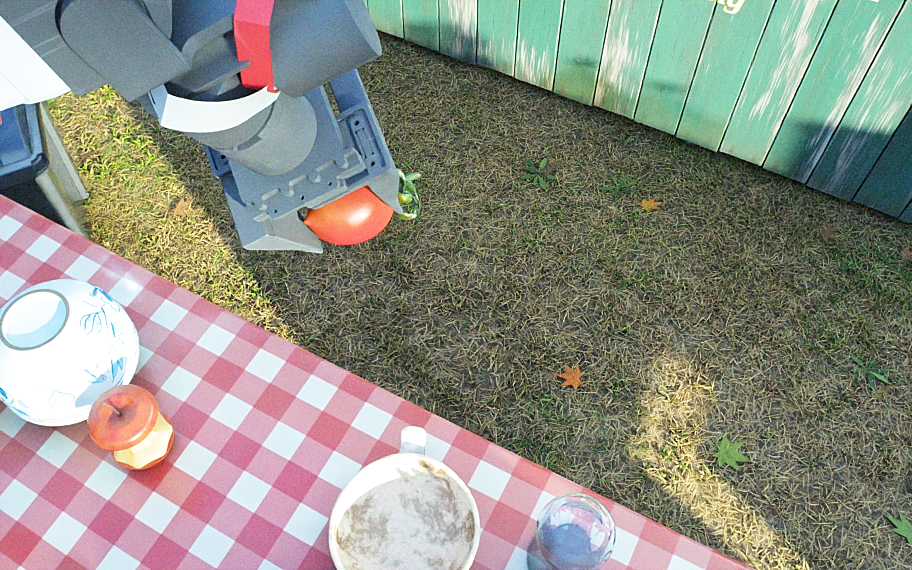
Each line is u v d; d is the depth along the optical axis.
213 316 0.751
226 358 0.724
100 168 2.073
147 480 0.657
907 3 1.520
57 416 0.643
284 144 0.442
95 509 0.642
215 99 0.371
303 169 0.467
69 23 0.310
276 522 0.637
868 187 1.906
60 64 0.331
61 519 0.636
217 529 0.634
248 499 0.648
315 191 0.470
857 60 1.667
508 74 2.221
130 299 0.762
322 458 0.669
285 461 0.668
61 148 1.859
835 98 1.766
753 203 1.990
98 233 1.947
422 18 2.214
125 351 0.668
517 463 0.667
